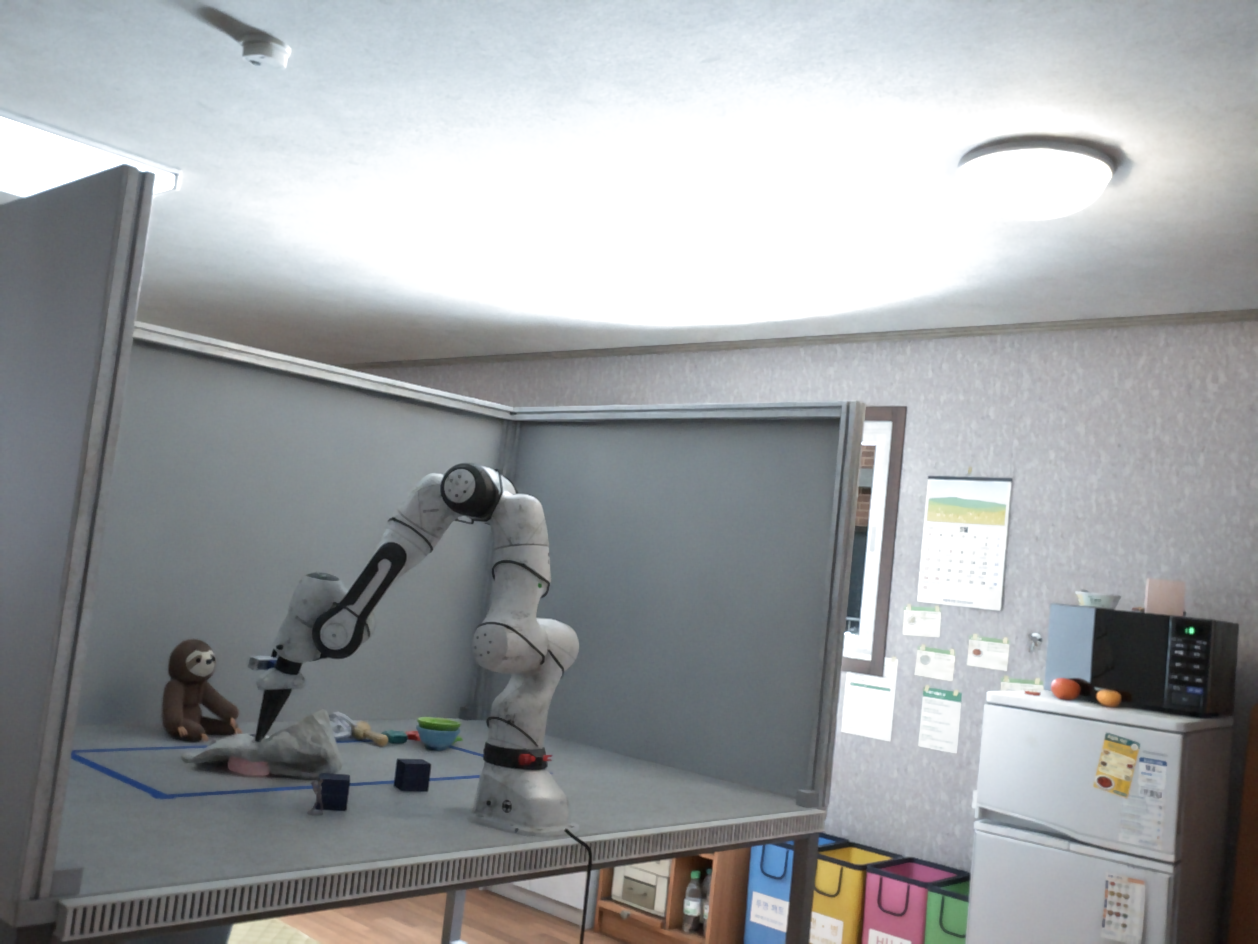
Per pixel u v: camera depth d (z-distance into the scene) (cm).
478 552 376.1
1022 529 417.5
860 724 448.4
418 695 360.4
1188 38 209.2
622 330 513.8
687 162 297.8
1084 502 404.6
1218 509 376.5
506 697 235.8
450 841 212.0
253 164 338.0
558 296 462.0
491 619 231.9
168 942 319.5
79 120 316.8
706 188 315.9
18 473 173.2
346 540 341.2
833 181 300.1
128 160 339.2
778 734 300.5
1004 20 209.6
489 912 474.9
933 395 447.3
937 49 223.1
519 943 440.7
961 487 434.1
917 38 219.6
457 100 273.6
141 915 163.8
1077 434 409.3
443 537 366.1
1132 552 392.0
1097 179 266.3
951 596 430.5
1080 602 365.7
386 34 242.6
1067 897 324.5
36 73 286.2
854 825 444.7
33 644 161.5
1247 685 364.4
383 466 349.8
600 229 364.7
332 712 339.0
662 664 329.2
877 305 421.8
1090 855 322.7
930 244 343.8
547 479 370.7
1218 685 337.1
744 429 321.1
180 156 338.1
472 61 251.2
